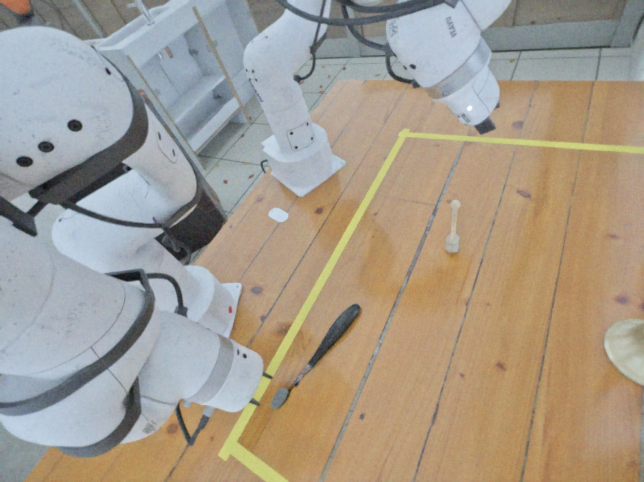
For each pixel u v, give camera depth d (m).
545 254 0.489
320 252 0.604
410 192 0.632
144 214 0.380
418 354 0.453
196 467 0.443
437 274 0.516
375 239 0.588
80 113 0.203
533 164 0.593
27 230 0.209
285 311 0.550
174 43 2.325
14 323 0.176
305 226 0.653
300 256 0.611
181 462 0.452
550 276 0.468
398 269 0.540
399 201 0.626
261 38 0.538
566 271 0.466
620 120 0.600
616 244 0.470
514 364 0.415
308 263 0.597
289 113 0.607
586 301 0.436
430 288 0.505
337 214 0.649
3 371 0.196
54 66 0.190
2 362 0.186
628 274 0.442
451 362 0.436
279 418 0.452
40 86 0.188
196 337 0.356
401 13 0.323
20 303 0.176
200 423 0.389
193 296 0.503
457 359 0.436
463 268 0.510
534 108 0.678
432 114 0.755
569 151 0.589
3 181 0.202
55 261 0.204
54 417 0.228
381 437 0.407
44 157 0.206
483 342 0.440
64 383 0.222
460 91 0.379
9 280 0.170
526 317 0.444
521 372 0.408
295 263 0.604
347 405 0.439
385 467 0.388
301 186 0.715
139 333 0.261
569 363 0.400
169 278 0.339
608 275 0.448
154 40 2.004
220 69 2.456
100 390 0.244
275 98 0.581
